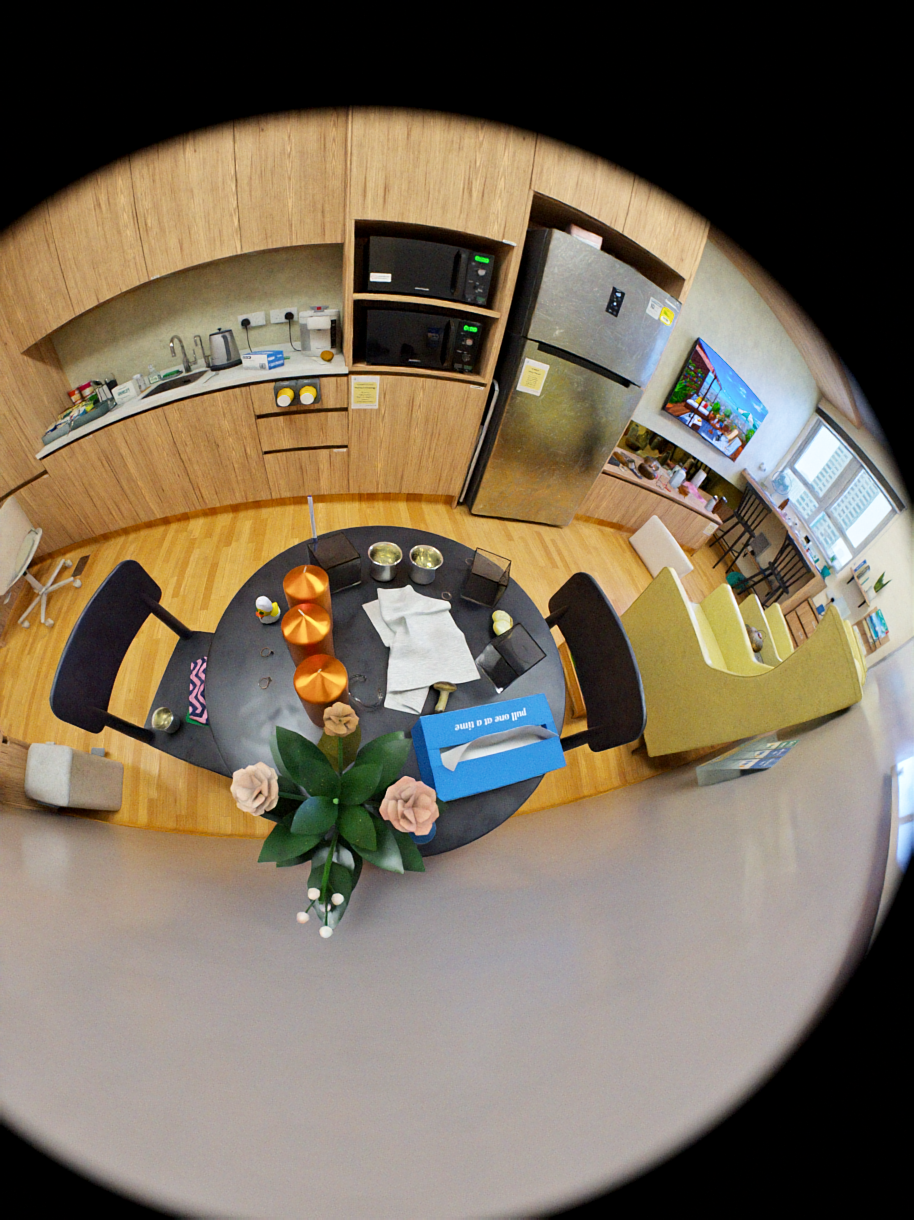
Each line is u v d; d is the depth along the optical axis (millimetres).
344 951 185
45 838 407
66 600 1521
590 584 626
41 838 395
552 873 296
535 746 426
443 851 439
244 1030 83
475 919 220
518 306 639
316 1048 75
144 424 1036
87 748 1173
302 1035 85
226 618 591
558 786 1170
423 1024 91
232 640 572
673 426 1197
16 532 966
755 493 1094
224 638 573
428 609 588
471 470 1558
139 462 1231
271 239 408
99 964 103
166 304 690
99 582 1568
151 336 848
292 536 1676
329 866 214
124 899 235
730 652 921
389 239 397
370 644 573
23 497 1086
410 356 932
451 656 566
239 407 1098
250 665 552
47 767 791
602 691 625
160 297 633
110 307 550
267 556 1614
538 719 442
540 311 572
